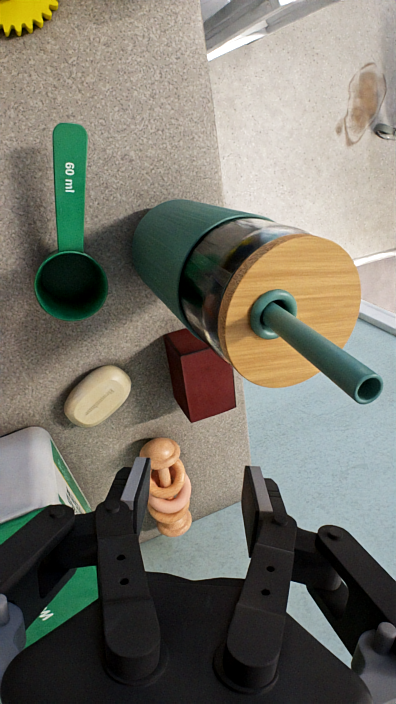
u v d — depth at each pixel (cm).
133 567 10.0
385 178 144.8
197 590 10.0
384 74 126.0
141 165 29.6
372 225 151.9
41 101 25.3
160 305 35.2
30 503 26.1
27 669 7.3
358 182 141.1
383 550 42.0
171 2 25.2
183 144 30.1
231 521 49.1
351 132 131.4
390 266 164.7
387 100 130.8
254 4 42.8
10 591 9.7
